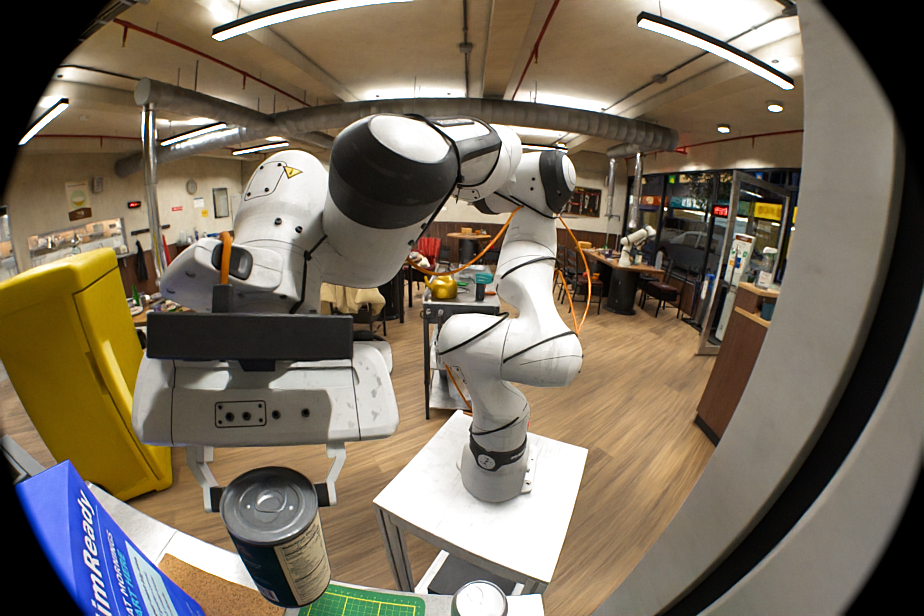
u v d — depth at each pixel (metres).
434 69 2.571
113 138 2.401
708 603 0.115
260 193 0.222
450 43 2.022
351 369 0.228
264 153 5.777
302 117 2.893
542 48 2.001
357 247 0.252
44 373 0.650
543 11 1.462
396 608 0.331
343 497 1.409
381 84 2.925
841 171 0.063
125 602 0.105
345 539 1.184
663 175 4.925
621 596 0.194
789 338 0.097
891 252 0.050
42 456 0.935
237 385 0.185
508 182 0.519
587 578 1.030
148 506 1.034
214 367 0.181
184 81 1.808
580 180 6.412
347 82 2.767
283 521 0.155
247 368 0.180
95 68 0.963
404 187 0.203
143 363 0.150
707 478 0.140
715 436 1.727
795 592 0.060
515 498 0.614
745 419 0.120
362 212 0.214
